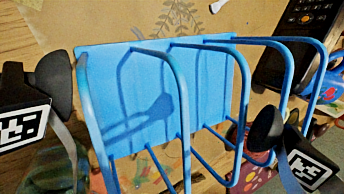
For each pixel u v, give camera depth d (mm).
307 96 364
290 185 73
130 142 250
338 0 263
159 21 230
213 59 269
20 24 170
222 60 278
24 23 171
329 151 589
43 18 175
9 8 163
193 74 261
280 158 93
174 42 231
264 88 383
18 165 210
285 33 315
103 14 198
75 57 200
